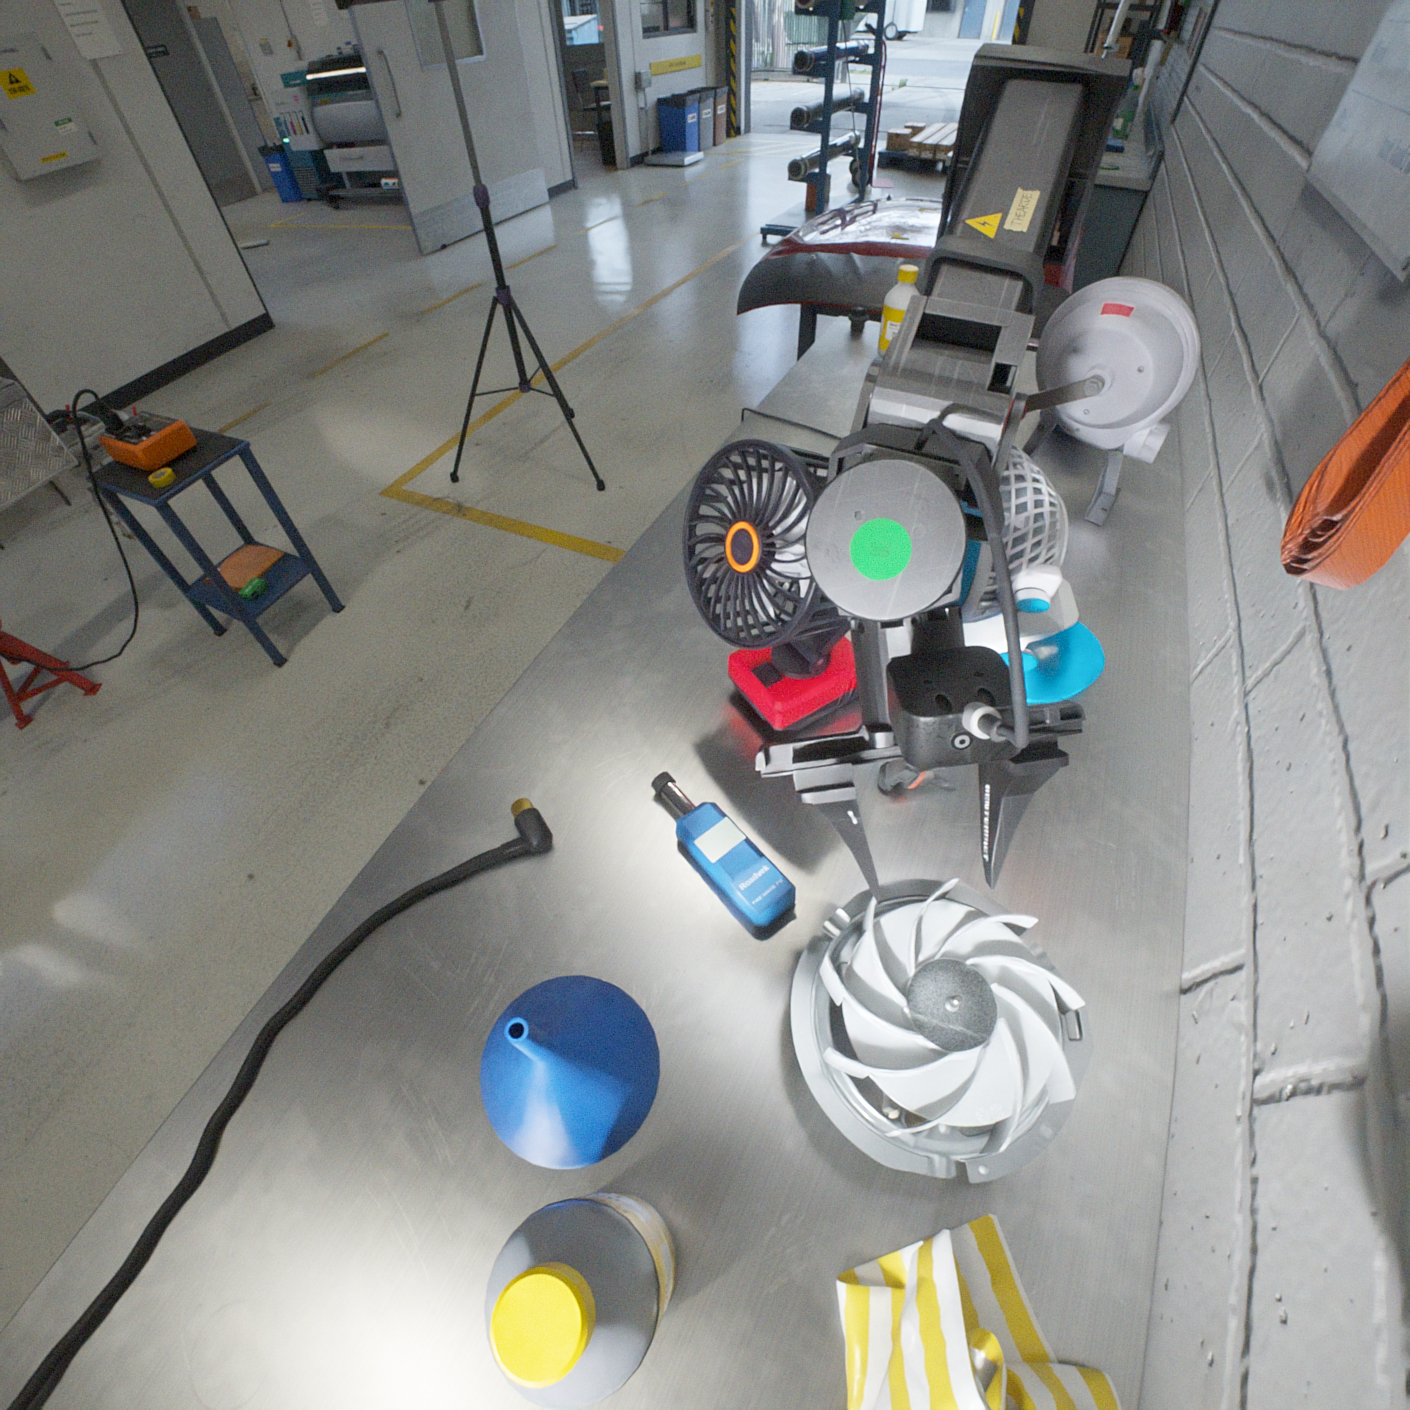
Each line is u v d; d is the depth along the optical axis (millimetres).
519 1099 348
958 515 225
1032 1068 316
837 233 1660
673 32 6151
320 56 5600
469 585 2066
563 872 481
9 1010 1246
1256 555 516
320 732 1713
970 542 432
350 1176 356
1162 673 575
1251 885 375
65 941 1347
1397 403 284
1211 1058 348
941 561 230
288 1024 414
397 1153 365
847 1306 302
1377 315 416
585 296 3747
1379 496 274
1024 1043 325
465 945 448
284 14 5391
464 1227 340
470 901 468
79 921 1378
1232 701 482
